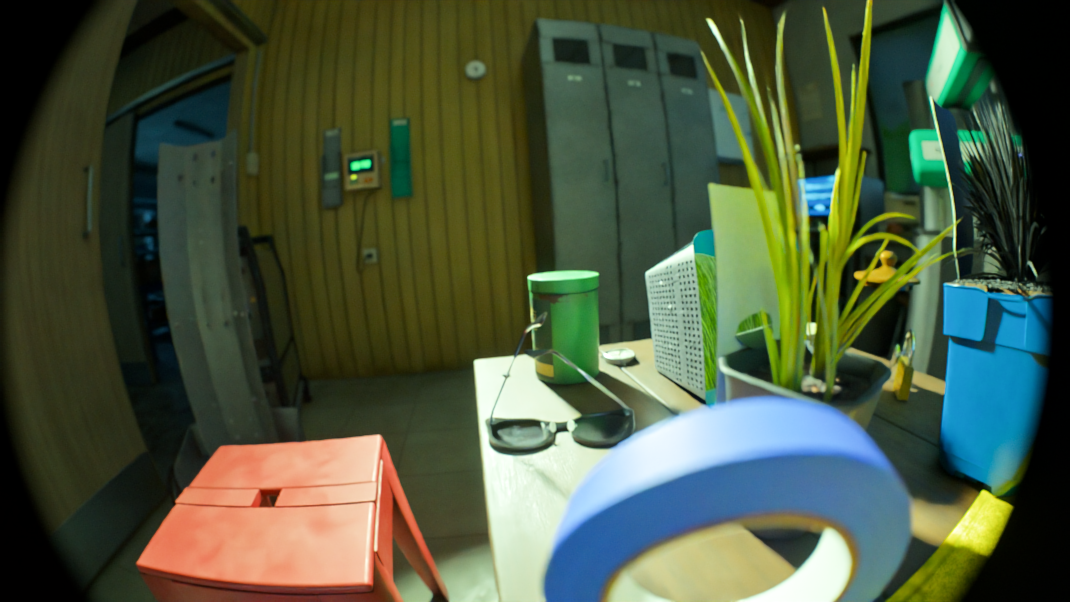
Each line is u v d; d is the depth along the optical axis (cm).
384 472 44.6
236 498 31.8
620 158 153.2
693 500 7.2
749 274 19.2
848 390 14.1
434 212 189.9
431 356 203.6
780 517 6.5
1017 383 6.9
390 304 195.1
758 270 19.4
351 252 186.7
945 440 13.0
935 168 34.5
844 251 14.4
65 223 42.7
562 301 39.5
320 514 31.9
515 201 195.2
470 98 180.8
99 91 43.8
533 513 21.0
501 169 190.9
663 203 159.8
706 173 160.4
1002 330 8.5
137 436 68.2
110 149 132.8
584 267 159.7
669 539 7.6
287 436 102.7
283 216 176.4
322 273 186.0
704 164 159.4
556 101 144.5
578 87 144.5
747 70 199.2
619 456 9.8
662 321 39.6
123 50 112.2
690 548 16.1
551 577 9.2
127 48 113.7
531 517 20.6
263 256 120.0
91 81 38.6
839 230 14.0
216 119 428.5
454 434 134.9
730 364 18.8
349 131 174.0
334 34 159.4
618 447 27.7
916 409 21.3
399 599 29.5
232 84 137.7
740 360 19.1
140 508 59.2
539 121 157.4
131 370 165.2
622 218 158.2
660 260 164.5
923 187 49.3
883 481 5.3
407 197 186.8
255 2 124.0
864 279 14.1
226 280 87.9
